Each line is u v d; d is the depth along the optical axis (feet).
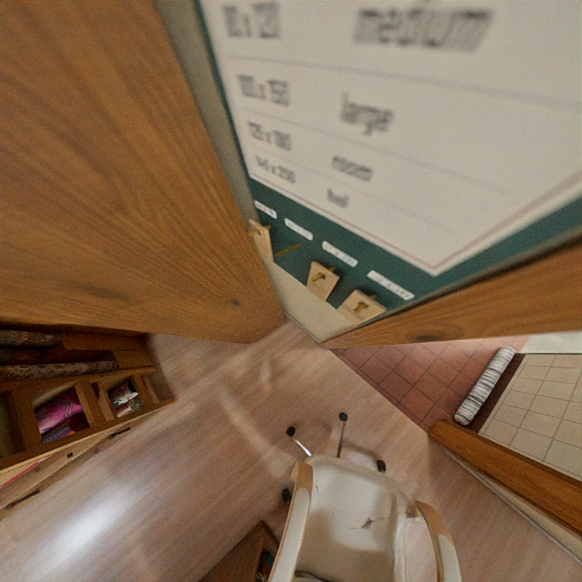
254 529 2.990
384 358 4.638
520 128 0.259
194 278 1.342
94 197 0.645
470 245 0.432
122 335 4.434
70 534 2.936
